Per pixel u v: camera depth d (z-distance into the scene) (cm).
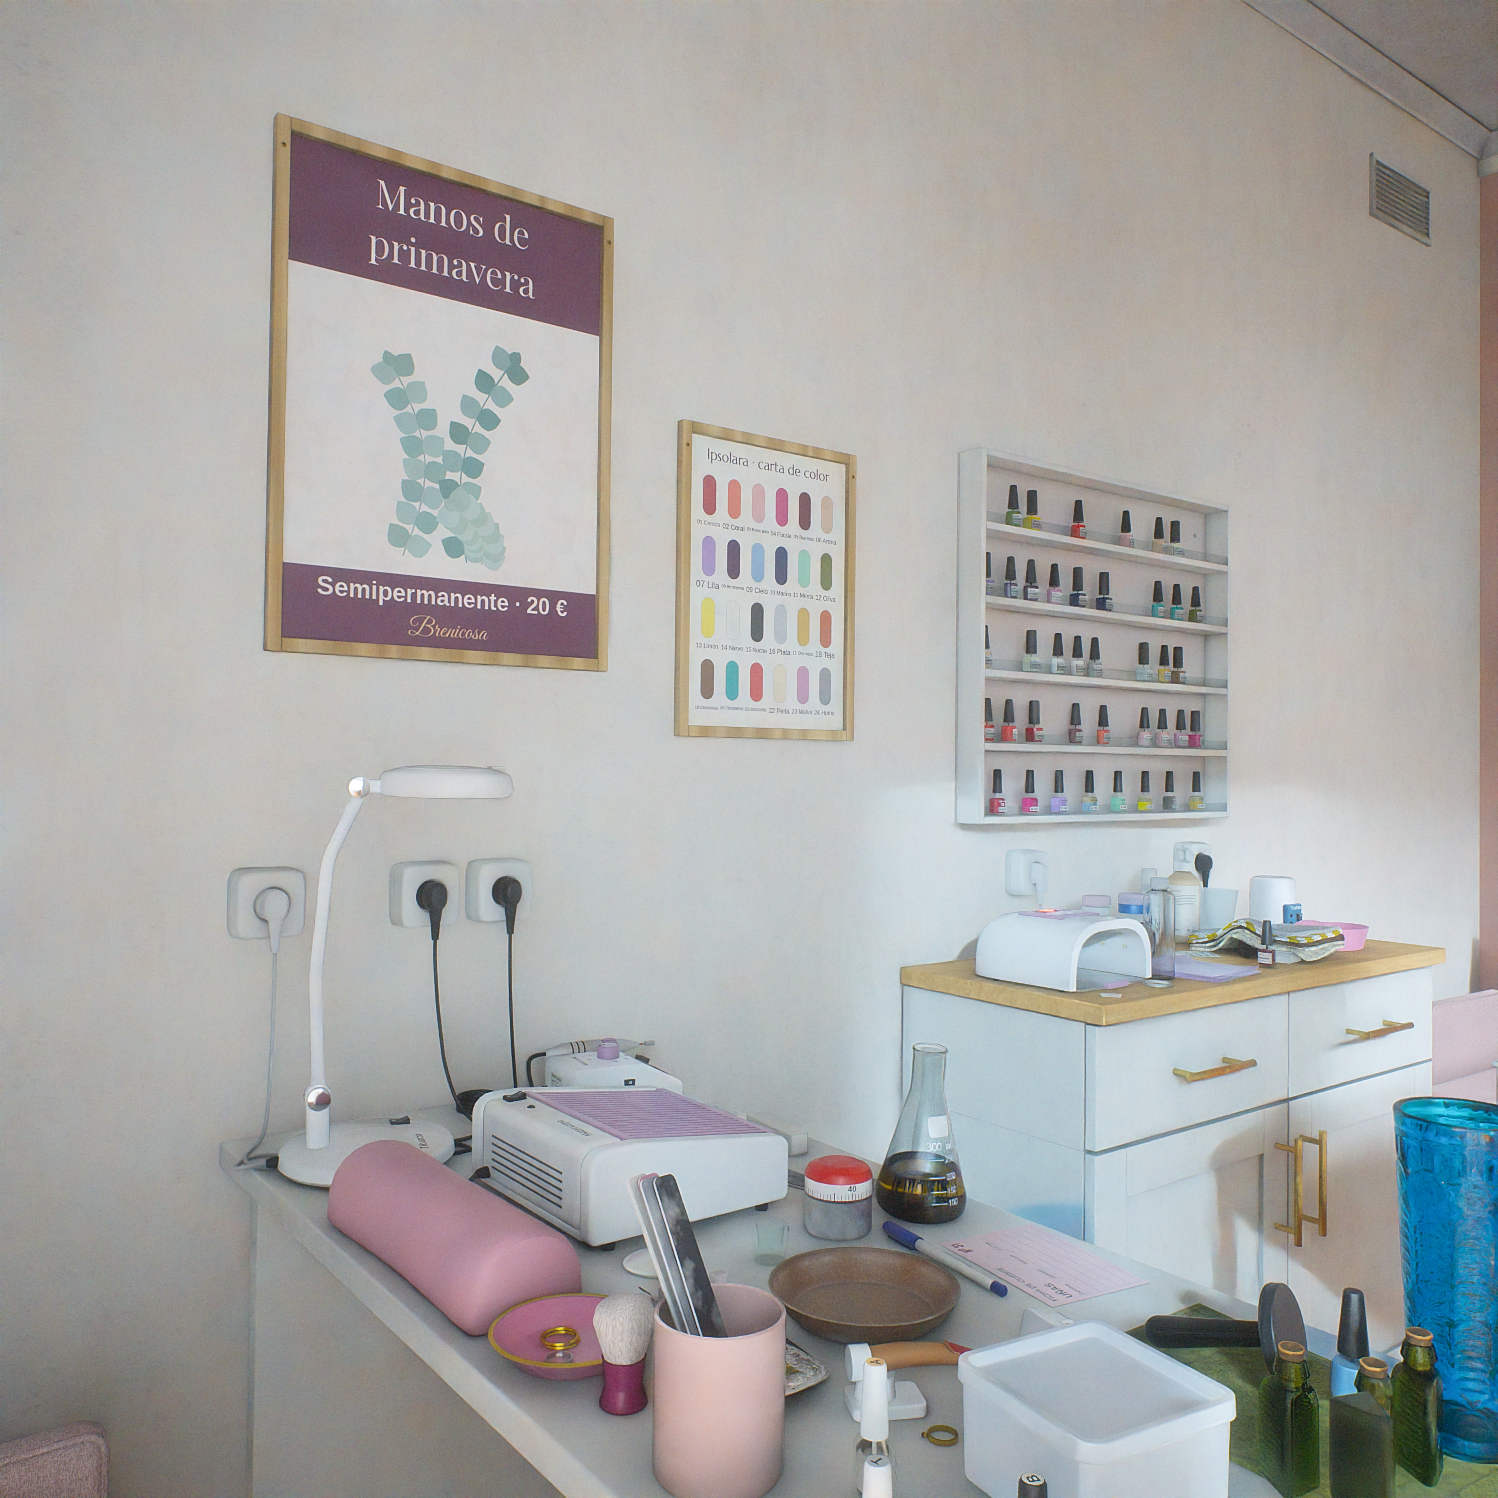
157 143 139.3
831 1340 92.8
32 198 131.9
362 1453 145.0
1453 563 328.3
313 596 148.5
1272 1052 202.1
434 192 158.1
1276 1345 84.0
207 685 142.0
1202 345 260.3
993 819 212.2
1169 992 184.0
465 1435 152.7
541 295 167.1
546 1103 124.4
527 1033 165.8
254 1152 136.2
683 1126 120.4
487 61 163.4
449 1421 151.4
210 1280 141.7
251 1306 139.1
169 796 139.5
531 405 166.0
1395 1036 226.6
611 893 173.7
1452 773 327.0
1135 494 241.3
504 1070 163.7
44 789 132.1
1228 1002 191.1
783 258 193.1
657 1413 74.3
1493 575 334.8
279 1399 139.4
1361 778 298.5
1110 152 242.3
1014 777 223.2
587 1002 171.3
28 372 131.5
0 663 129.8
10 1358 129.8
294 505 147.3
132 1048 137.0
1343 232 295.4
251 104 145.4
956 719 214.6
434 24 159.0
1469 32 288.8
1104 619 234.3
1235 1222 196.8
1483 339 338.0
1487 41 292.2
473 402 161.0
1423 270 319.5
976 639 211.4
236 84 144.4
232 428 143.8
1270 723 274.8
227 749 143.2
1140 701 245.6
